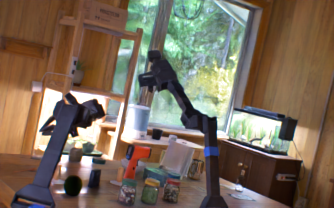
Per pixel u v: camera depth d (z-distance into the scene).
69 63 3.358
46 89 3.593
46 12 3.552
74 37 3.348
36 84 3.569
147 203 1.846
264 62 4.970
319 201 4.318
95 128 3.925
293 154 4.579
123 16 3.602
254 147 4.494
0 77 3.434
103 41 3.875
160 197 1.976
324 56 4.454
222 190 2.354
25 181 1.794
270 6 4.953
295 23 4.740
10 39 3.323
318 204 4.321
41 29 3.552
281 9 4.888
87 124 1.444
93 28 3.570
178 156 2.440
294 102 4.639
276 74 4.838
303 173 4.473
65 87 3.360
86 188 1.875
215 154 1.606
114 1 3.871
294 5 4.774
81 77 3.540
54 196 1.687
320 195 4.317
